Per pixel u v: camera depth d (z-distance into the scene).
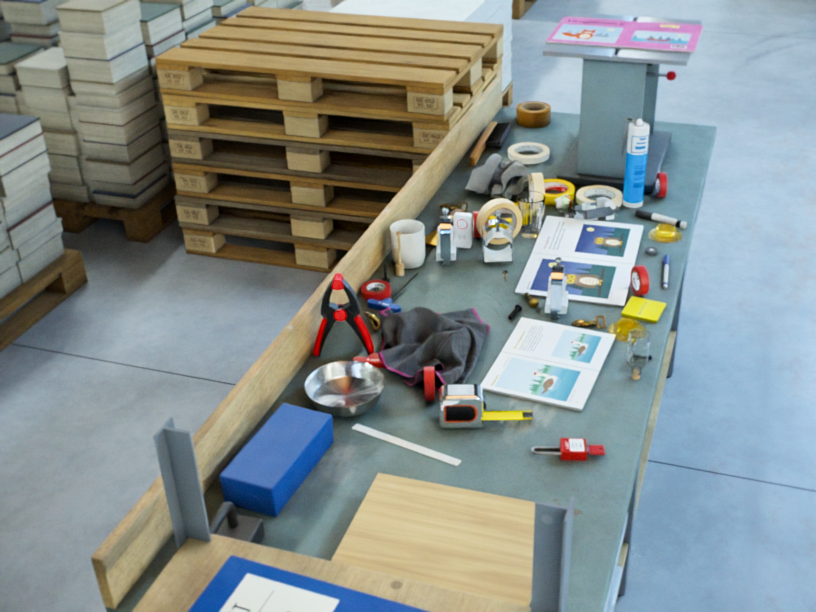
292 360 1.941
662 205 2.585
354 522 1.556
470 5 4.978
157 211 4.487
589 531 1.577
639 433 1.785
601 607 1.446
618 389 1.900
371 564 1.479
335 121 4.076
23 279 3.856
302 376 1.962
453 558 1.485
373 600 1.012
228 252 4.305
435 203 2.627
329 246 4.098
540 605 1.036
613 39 2.596
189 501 1.130
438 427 1.813
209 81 4.100
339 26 4.235
